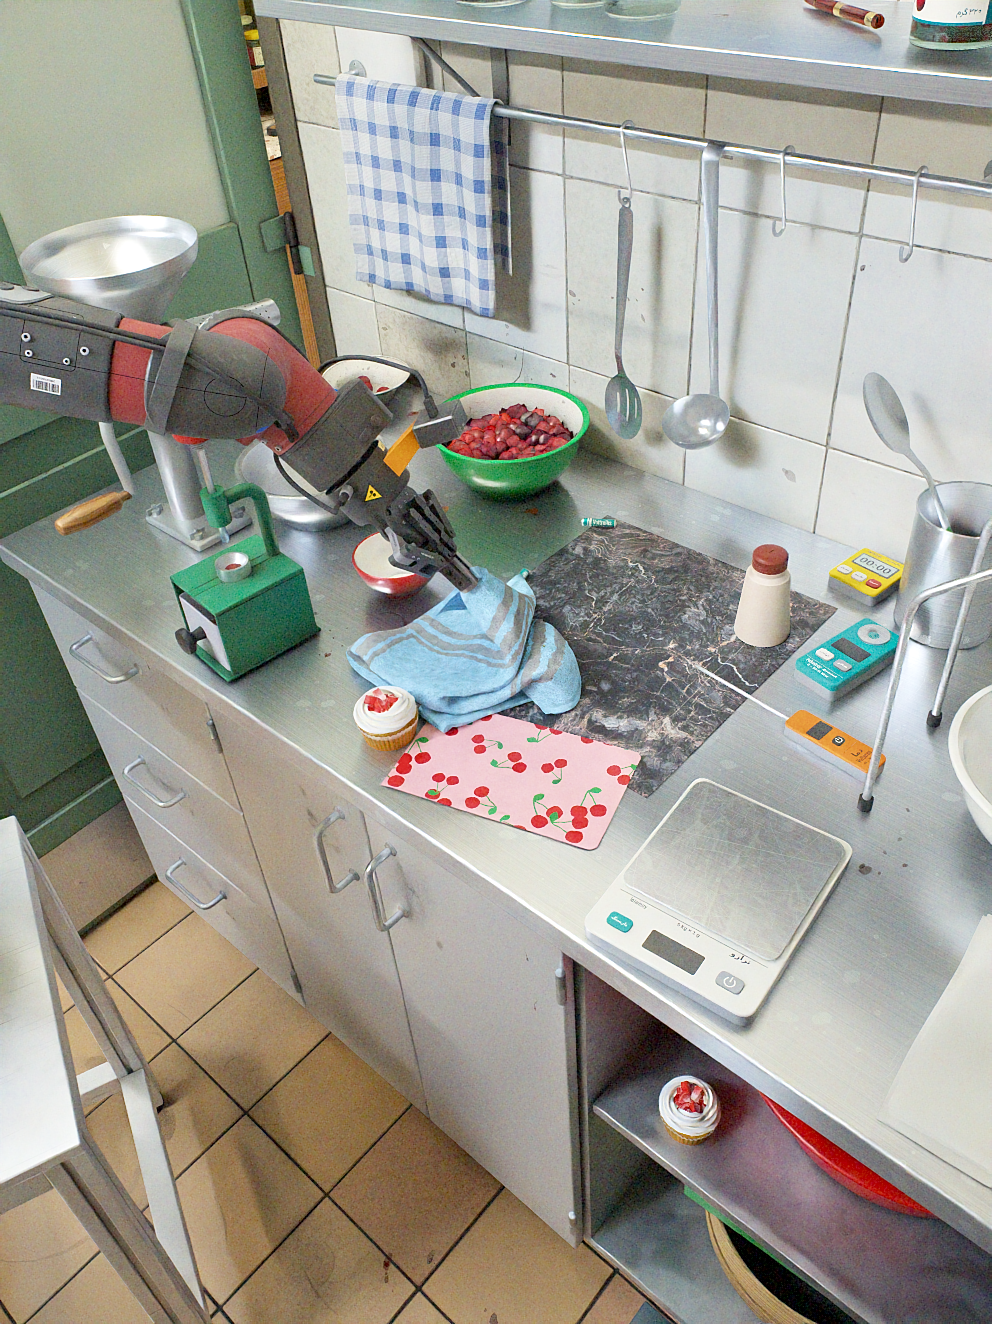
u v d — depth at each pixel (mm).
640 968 901
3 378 819
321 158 1628
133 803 1799
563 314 1465
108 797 1941
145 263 1326
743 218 1211
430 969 1265
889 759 1067
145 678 1407
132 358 830
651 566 1334
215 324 954
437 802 1060
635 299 1370
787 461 1343
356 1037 1632
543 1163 1355
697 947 897
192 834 1653
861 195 1110
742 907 918
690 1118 1148
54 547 1452
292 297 1818
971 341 1112
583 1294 1522
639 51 949
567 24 1014
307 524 1403
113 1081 1664
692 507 1432
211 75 1558
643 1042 1275
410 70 1423
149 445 1723
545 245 1423
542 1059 1177
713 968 881
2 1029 1116
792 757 1077
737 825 986
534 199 1395
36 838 1854
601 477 1503
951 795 1027
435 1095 1514
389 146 1428
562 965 1022
